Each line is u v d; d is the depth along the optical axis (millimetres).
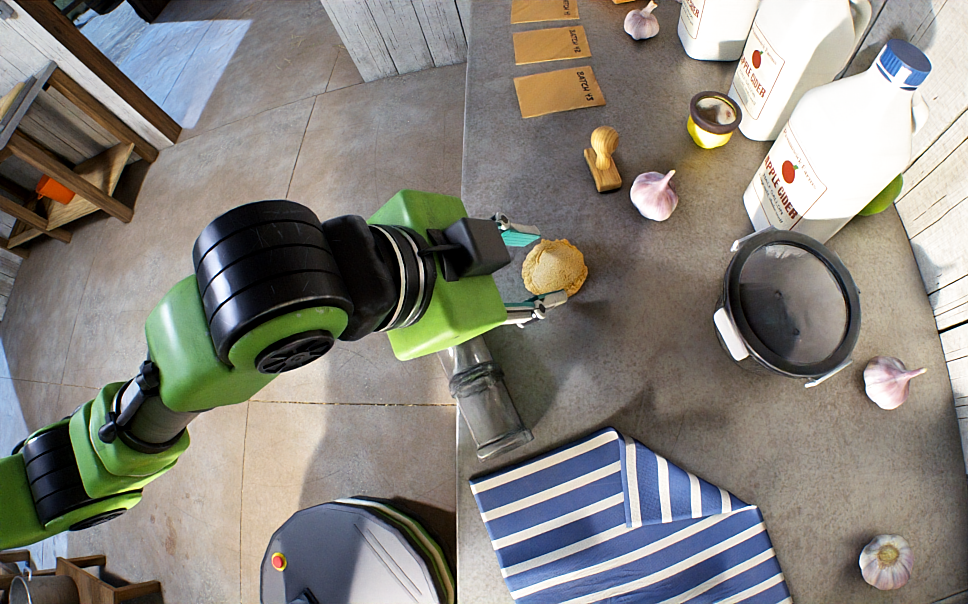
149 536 1174
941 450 289
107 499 221
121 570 1138
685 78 509
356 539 839
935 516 268
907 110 208
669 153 469
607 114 505
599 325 413
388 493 1113
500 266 255
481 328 247
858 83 224
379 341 1283
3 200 1463
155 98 2312
